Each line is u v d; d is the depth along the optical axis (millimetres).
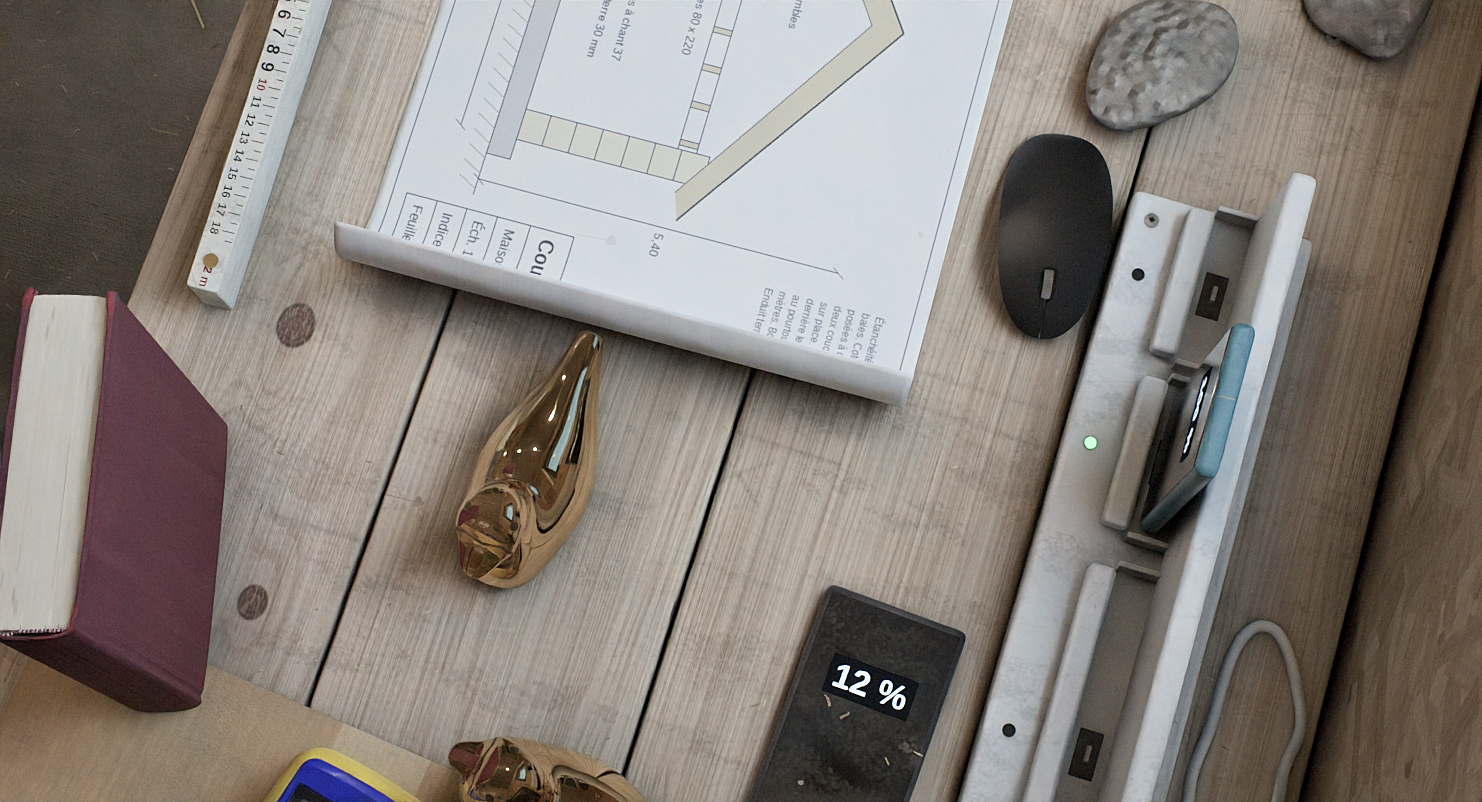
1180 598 1009
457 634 1113
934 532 1123
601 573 1119
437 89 1179
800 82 1179
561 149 1171
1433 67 1179
